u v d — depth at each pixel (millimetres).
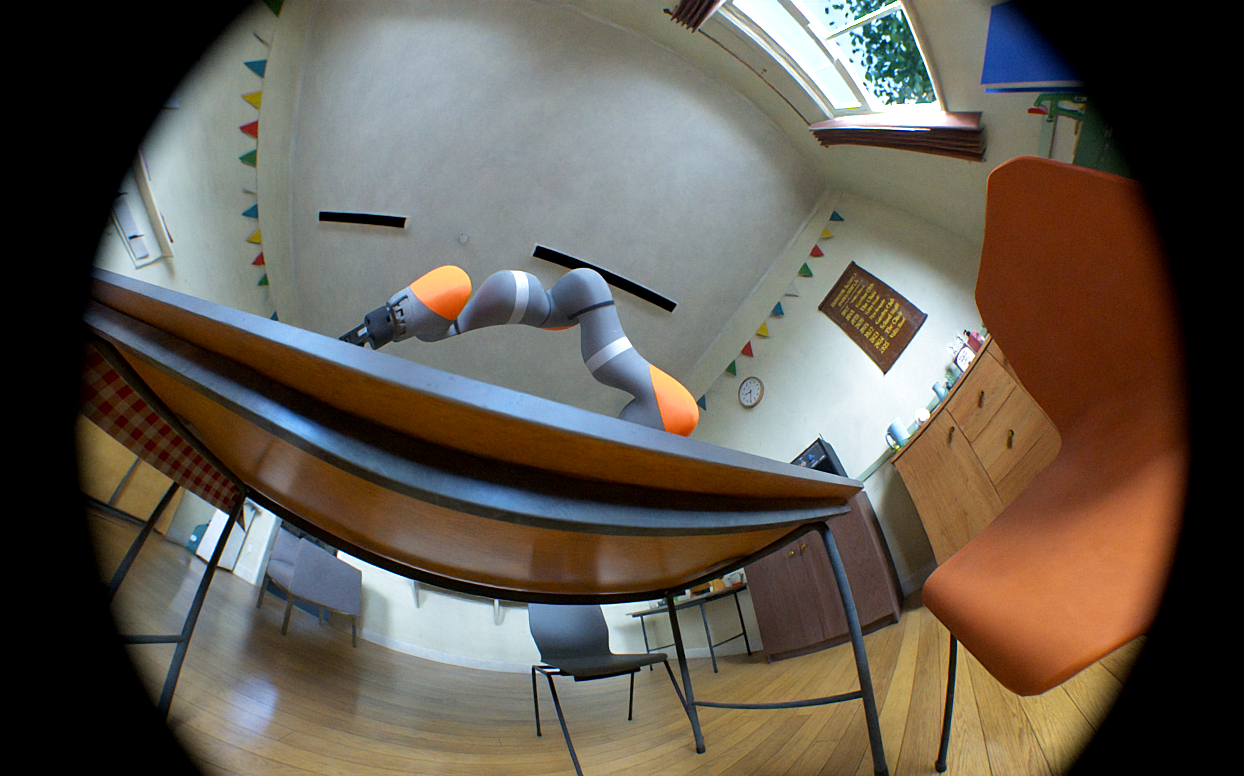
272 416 52
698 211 1990
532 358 2930
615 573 474
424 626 1406
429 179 1176
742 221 2066
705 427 2993
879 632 554
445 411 131
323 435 85
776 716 379
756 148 1420
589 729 548
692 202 1919
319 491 174
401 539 290
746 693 693
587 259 2244
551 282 2345
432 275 381
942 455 595
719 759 241
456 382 131
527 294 551
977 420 420
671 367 3344
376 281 1660
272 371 56
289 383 71
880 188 918
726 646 1738
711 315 2875
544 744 374
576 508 172
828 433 1685
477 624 1782
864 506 1062
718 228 2128
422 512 219
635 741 435
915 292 989
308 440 74
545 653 762
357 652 521
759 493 284
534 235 1962
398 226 1333
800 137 1112
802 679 583
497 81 649
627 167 1615
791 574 1222
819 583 1033
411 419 129
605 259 2273
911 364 1076
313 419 82
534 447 165
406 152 836
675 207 1952
